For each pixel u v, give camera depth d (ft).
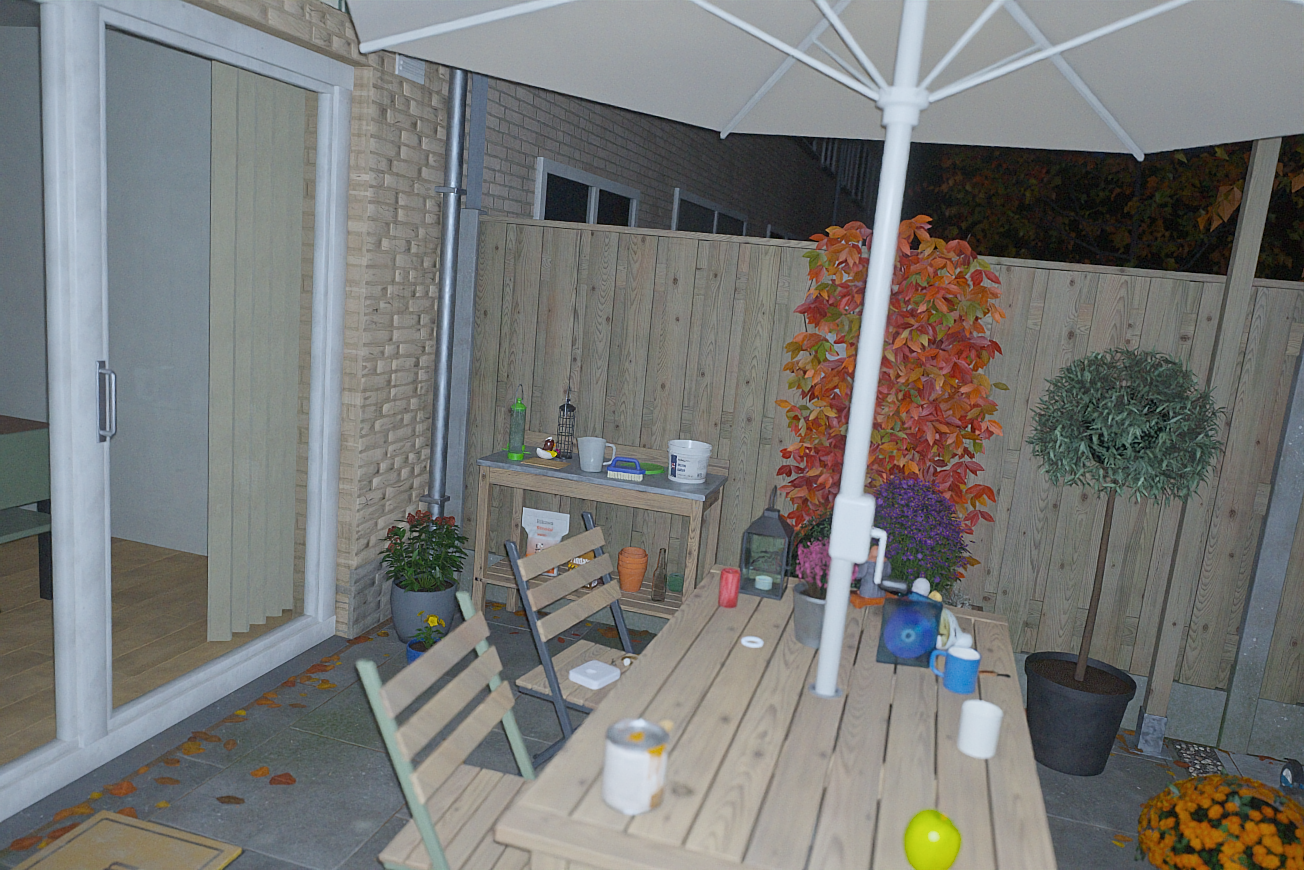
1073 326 12.135
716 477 13.407
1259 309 11.513
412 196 13.078
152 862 8.132
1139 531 12.261
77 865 8.008
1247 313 11.647
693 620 8.391
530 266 14.154
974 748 6.358
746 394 13.490
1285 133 7.730
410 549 14.377
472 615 7.239
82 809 8.839
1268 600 11.867
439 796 6.926
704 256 13.483
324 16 10.817
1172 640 11.783
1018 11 7.200
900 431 12.697
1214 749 12.265
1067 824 10.184
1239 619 12.167
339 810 9.224
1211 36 6.629
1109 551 12.401
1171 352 11.855
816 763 6.099
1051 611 12.719
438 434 14.183
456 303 14.497
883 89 6.279
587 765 5.816
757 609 8.818
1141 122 8.564
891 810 5.632
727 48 8.255
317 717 10.961
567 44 7.893
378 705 5.898
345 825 8.997
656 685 7.018
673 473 12.932
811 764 6.080
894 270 12.379
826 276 13.036
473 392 14.728
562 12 7.317
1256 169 10.805
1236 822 7.518
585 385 14.175
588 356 14.095
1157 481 10.353
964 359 12.319
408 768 5.929
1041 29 7.454
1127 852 9.763
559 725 11.311
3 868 7.980
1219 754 12.133
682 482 12.887
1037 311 12.282
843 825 5.425
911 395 12.503
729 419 13.670
